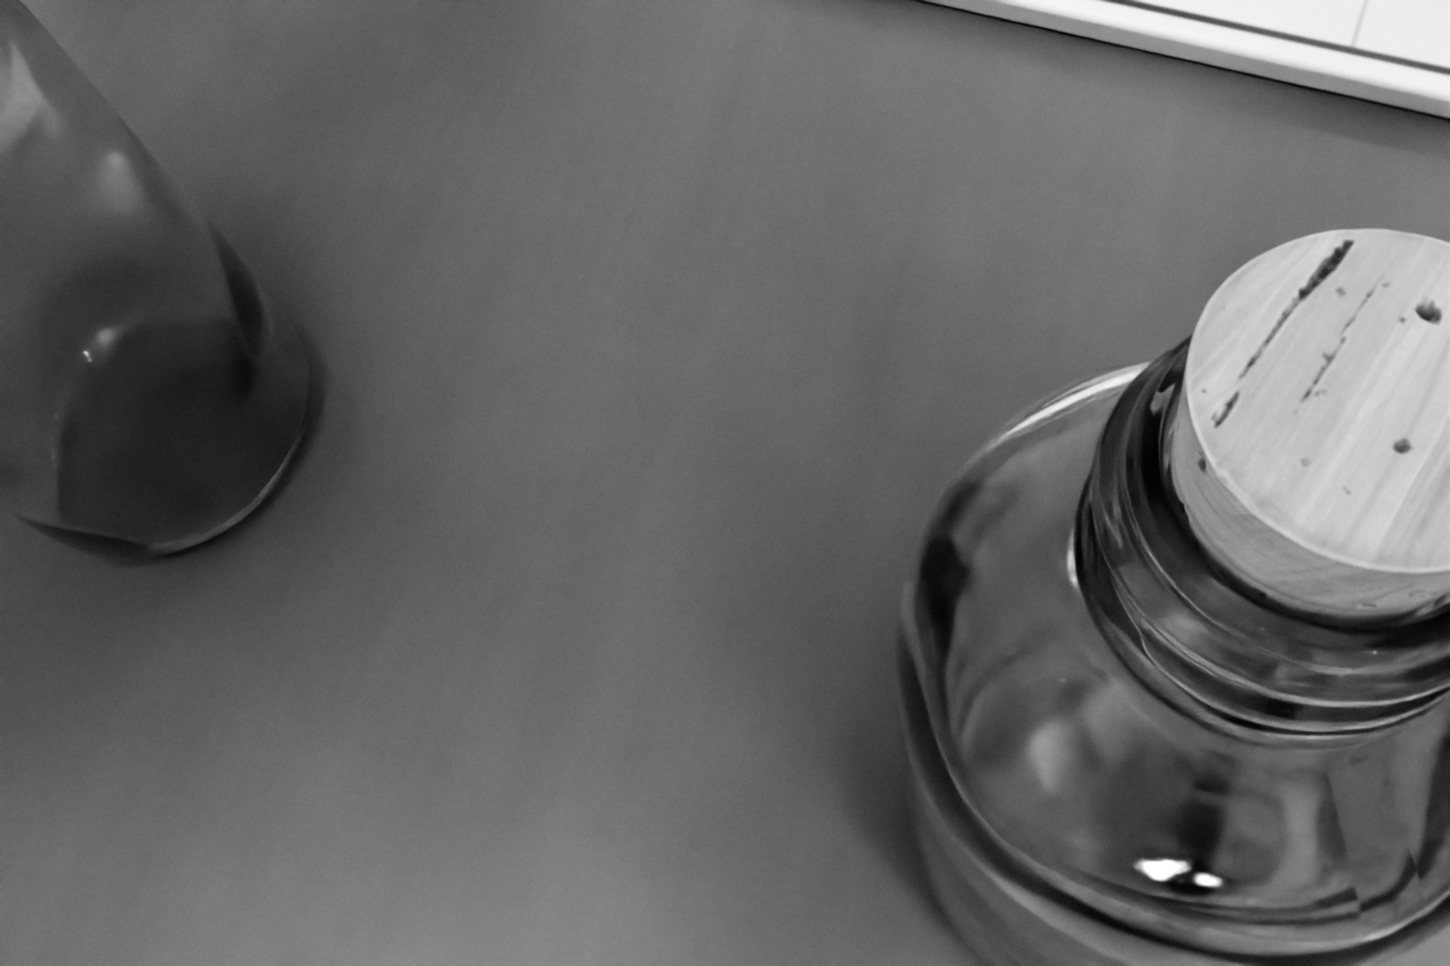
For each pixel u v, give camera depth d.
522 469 0.173
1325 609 0.060
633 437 0.172
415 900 0.153
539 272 0.184
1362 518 0.053
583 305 0.181
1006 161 0.180
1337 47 0.175
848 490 0.165
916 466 0.165
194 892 0.157
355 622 0.168
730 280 0.179
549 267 0.184
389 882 0.155
